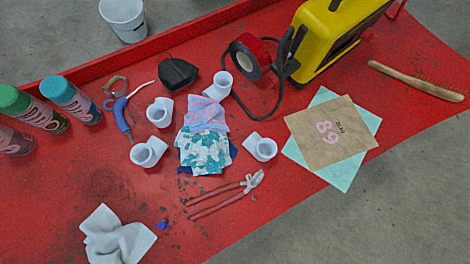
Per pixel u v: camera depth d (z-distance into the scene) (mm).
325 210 1605
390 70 876
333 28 626
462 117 1842
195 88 861
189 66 838
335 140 810
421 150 1755
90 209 724
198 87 863
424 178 1692
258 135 757
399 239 1565
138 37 1936
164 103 775
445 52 931
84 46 1958
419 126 837
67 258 684
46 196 733
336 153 796
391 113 850
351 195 1640
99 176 755
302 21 656
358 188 1656
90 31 2005
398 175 1693
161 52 905
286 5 992
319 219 1586
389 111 852
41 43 1952
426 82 854
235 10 920
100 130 802
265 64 769
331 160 787
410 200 1643
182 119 822
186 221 720
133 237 692
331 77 890
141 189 745
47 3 2073
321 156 791
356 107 852
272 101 853
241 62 850
